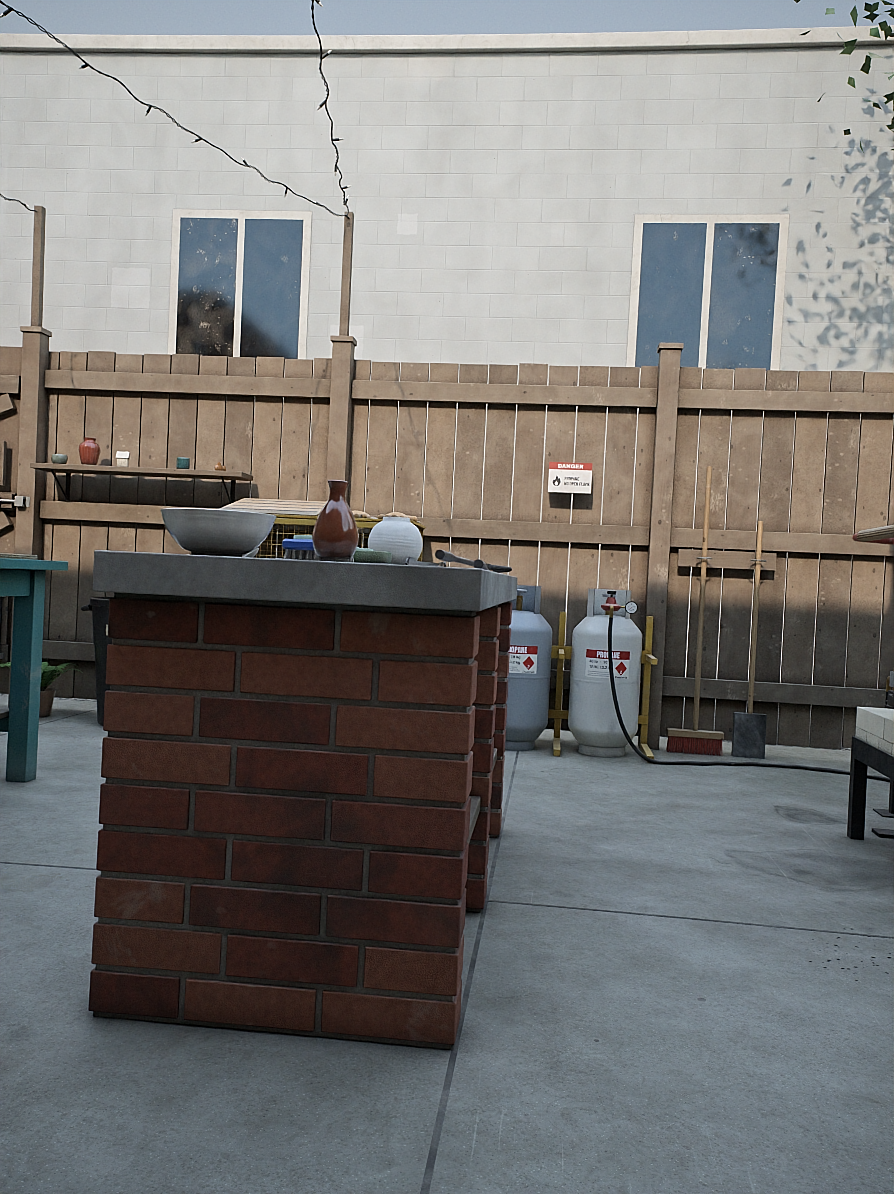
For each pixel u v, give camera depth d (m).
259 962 1.612
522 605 4.613
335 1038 1.607
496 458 4.820
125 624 1.631
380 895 1.595
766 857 2.850
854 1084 1.555
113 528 5.032
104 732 4.399
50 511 5.023
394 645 1.584
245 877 1.615
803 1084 1.544
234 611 1.612
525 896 2.377
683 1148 1.350
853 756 3.133
